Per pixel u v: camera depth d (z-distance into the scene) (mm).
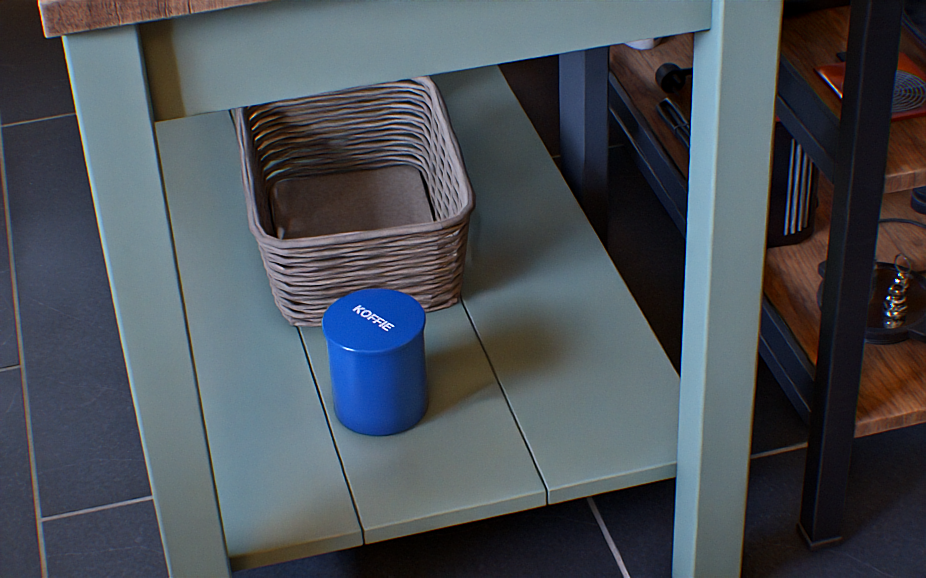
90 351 2212
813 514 1849
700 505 1724
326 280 1918
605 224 2240
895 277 1909
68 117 2682
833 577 1847
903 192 2120
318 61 1352
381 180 2186
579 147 2176
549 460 1774
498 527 1930
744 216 1528
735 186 1506
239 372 1907
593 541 1906
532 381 1875
